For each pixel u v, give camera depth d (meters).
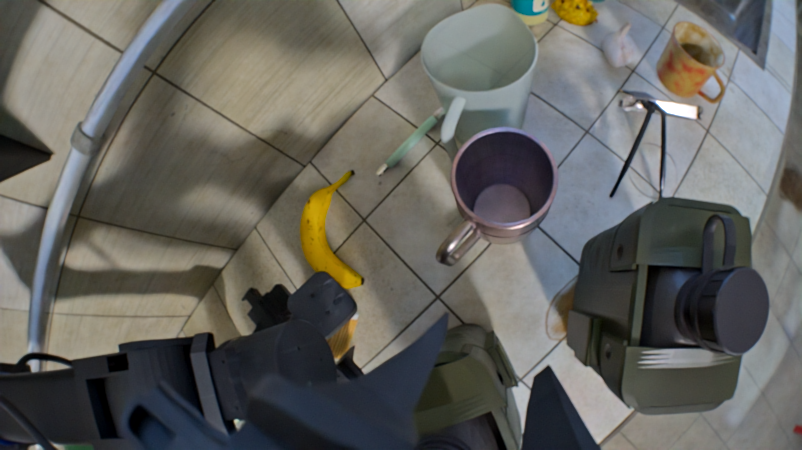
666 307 0.143
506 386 0.204
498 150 0.282
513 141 0.258
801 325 0.550
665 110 0.256
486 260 0.360
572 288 0.320
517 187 0.359
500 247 0.358
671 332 0.137
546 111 0.374
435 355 0.087
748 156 0.257
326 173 0.459
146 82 0.217
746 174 0.256
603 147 0.339
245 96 0.319
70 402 0.088
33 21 0.086
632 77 0.341
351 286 0.389
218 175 0.367
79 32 0.130
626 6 0.360
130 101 0.214
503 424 0.163
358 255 0.413
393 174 0.423
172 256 0.388
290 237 0.454
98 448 0.082
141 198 0.292
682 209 0.150
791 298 0.616
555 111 0.370
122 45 0.173
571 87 0.368
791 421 0.421
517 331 0.330
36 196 0.170
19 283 0.178
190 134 0.296
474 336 0.263
